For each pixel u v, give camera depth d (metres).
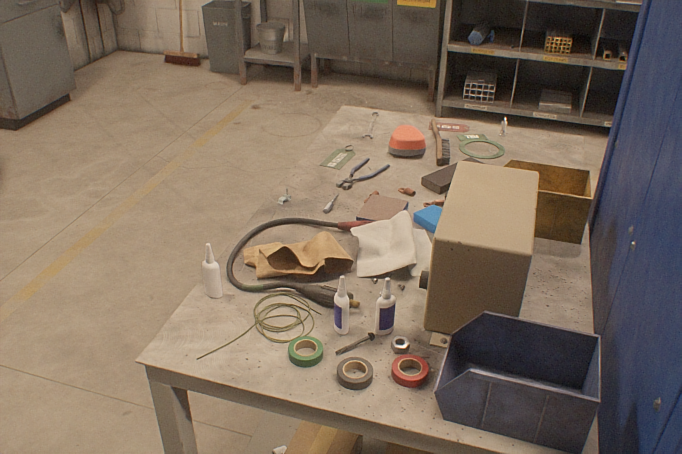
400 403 1.052
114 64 5.283
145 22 5.399
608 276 1.482
